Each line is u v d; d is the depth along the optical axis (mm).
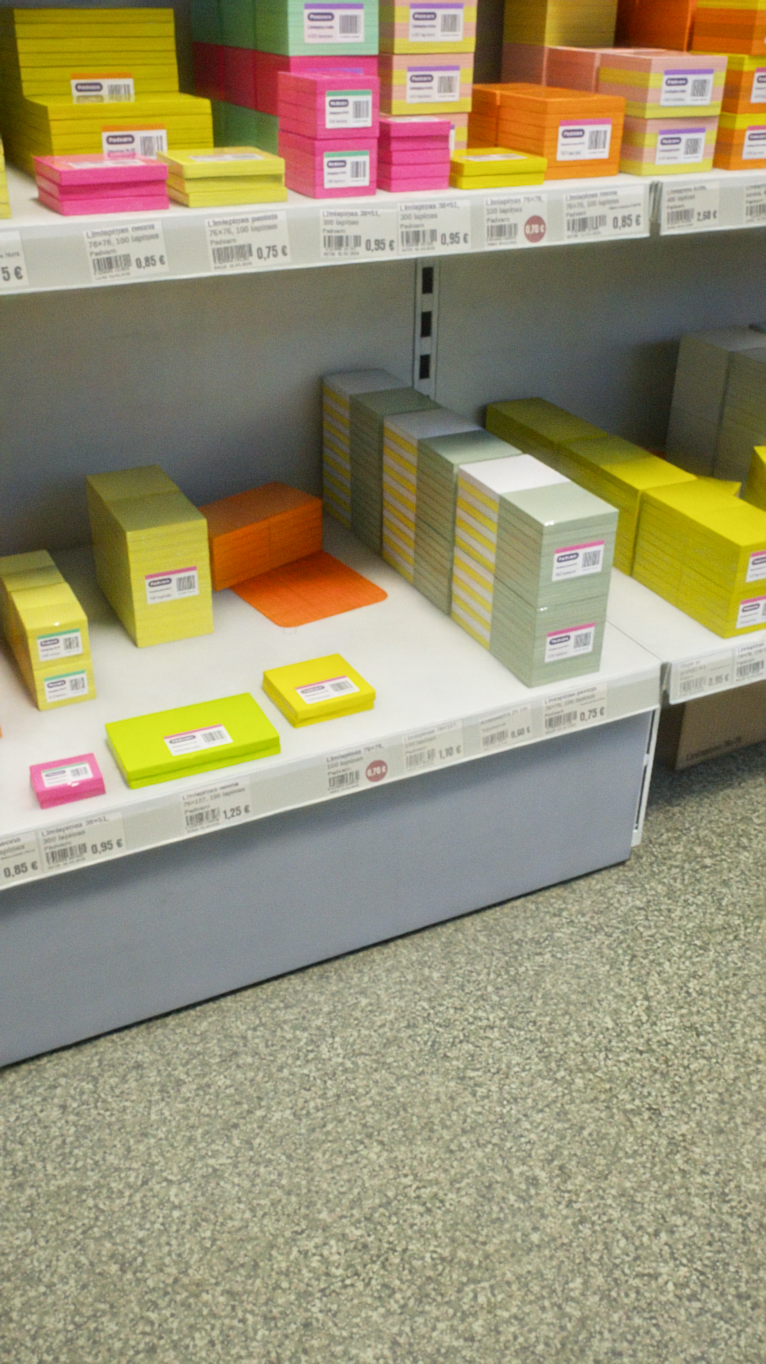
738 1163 948
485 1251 880
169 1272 863
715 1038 1059
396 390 1320
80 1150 952
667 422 1638
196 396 1325
